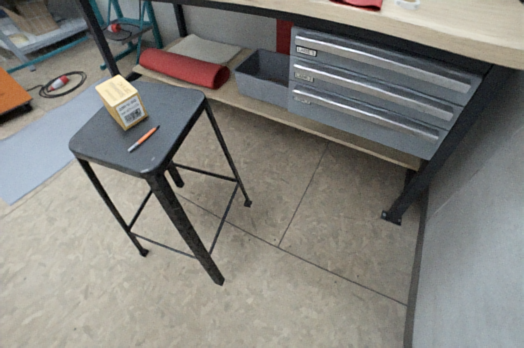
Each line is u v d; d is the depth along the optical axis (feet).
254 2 2.045
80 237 3.222
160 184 1.635
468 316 1.709
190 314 2.638
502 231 1.674
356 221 3.476
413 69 1.806
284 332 2.530
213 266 2.576
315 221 3.493
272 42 5.168
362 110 2.315
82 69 6.471
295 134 4.665
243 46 5.586
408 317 2.534
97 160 1.600
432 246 2.688
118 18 6.303
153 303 2.700
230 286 2.878
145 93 2.088
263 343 2.456
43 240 3.181
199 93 2.072
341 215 3.549
